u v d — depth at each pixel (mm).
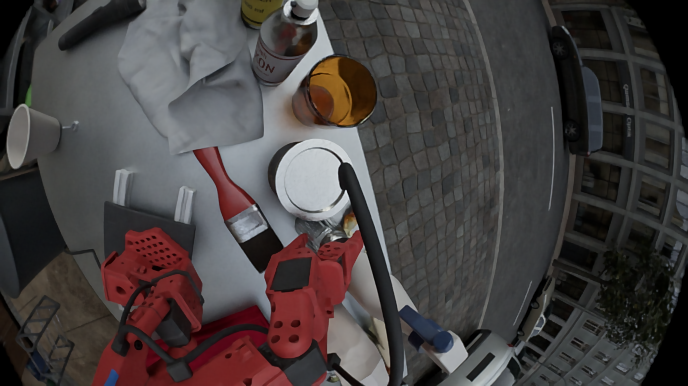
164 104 200
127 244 185
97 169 178
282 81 250
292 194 229
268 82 239
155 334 253
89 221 182
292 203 228
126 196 196
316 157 231
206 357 255
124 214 190
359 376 220
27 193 213
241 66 212
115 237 188
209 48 176
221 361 82
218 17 186
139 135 199
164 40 172
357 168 336
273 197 294
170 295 146
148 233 196
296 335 98
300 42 148
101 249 196
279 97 265
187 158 236
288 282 128
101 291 200
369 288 237
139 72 171
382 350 395
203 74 182
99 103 157
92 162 172
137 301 155
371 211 366
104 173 185
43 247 283
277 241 299
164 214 236
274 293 120
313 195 239
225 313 301
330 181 244
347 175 68
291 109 275
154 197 226
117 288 146
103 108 163
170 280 159
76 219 168
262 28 141
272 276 136
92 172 174
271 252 297
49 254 325
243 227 270
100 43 125
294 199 232
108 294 139
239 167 267
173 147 212
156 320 112
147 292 167
